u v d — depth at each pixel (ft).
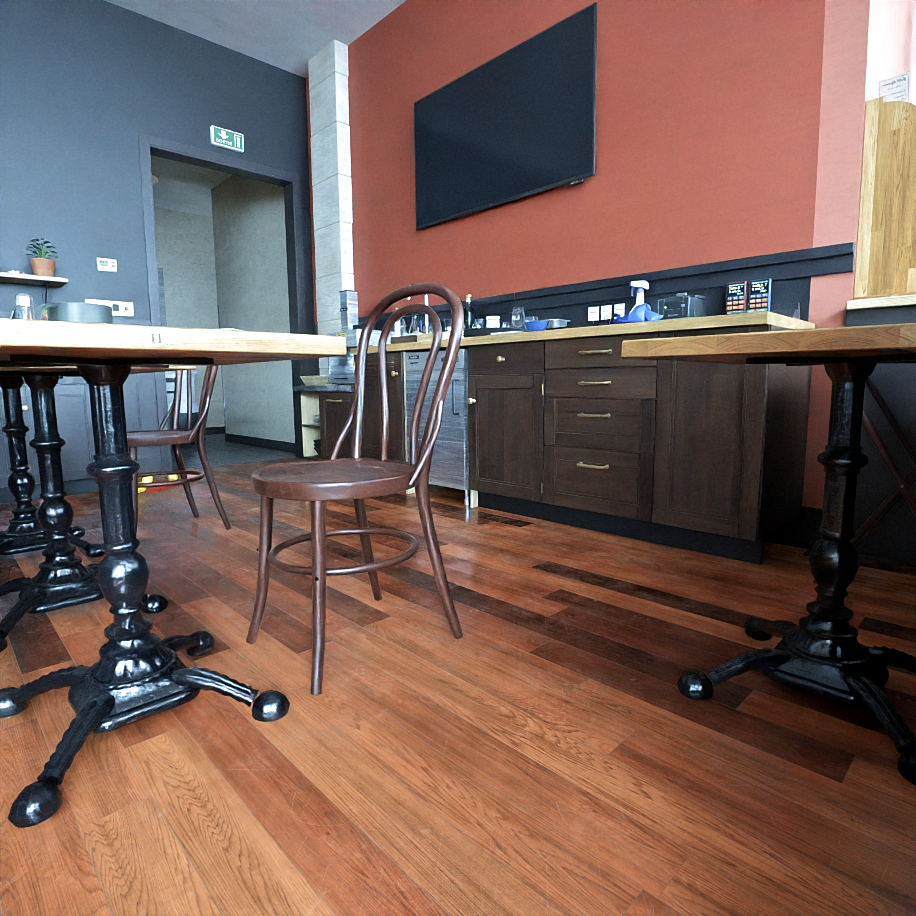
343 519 9.186
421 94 12.371
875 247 6.914
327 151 14.505
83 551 7.489
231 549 7.552
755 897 2.360
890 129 6.677
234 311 20.419
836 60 6.958
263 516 4.630
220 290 21.137
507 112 10.501
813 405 7.560
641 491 7.511
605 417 7.818
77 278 12.345
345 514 9.536
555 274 10.332
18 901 2.350
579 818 2.826
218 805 2.927
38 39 11.435
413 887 2.439
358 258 14.648
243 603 5.678
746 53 7.684
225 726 3.619
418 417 4.804
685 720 3.641
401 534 5.096
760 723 3.592
